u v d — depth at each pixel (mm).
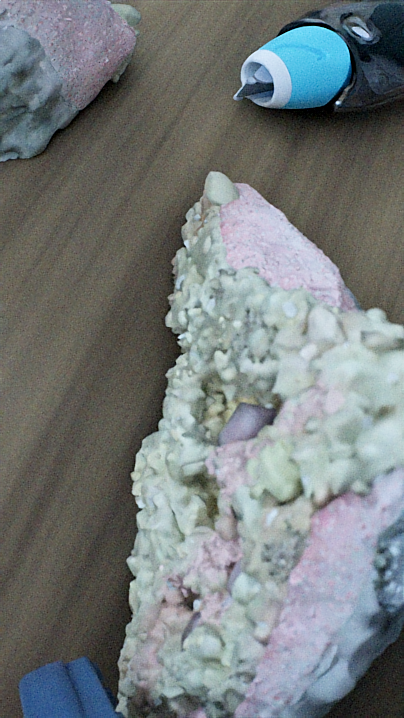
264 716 74
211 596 86
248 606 79
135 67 135
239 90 131
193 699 89
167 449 104
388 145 154
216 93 141
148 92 135
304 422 73
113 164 129
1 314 115
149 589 103
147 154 132
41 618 106
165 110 135
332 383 71
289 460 73
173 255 129
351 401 69
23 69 104
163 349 124
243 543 80
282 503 78
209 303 97
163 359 123
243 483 80
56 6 101
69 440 115
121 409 119
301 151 145
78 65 113
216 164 136
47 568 108
